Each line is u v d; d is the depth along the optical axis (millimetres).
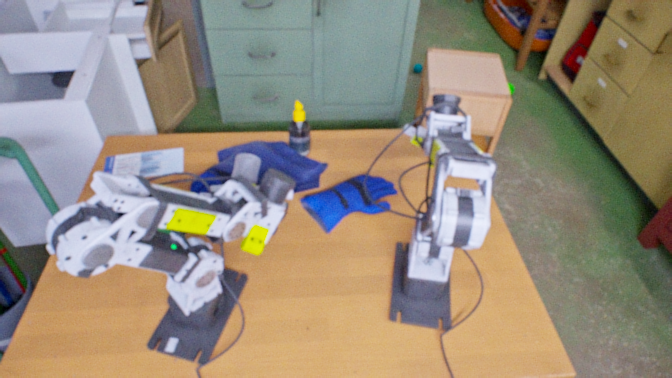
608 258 2032
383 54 2413
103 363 844
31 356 849
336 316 932
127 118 1961
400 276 992
